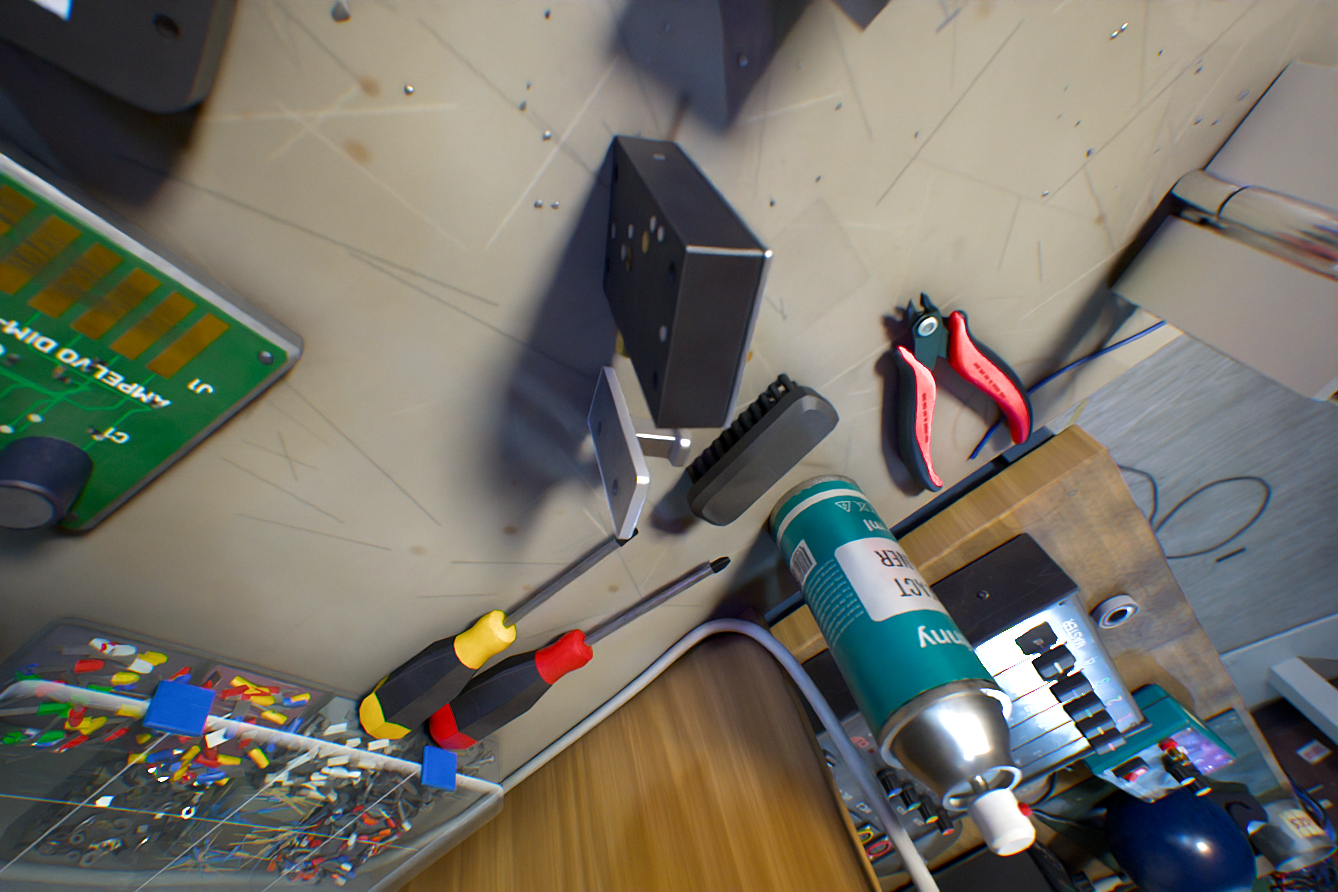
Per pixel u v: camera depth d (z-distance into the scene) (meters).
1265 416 1.828
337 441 0.298
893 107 0.271
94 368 0.243
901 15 0.253
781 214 0.285
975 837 0.812
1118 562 0.523
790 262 0.300
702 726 0.422
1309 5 0.293
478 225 0.258
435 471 0.320
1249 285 0.304
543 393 0.309
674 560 0.401
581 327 0.293
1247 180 0.311
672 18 0.235
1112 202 0.325
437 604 0.373
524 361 0.296
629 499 0.254
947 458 0.406
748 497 0.338
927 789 0.572
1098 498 0.467
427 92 0.230
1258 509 2.096
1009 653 0.467
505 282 0.273
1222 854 0.735
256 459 0.295
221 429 0.283
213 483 0.297
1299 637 2.671
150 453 0.266
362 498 0.319
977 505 0.468
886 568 0.335
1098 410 1.662
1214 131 0.316
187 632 0.342
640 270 0.222
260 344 0.250
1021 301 0.347
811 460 0.379
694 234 0.182
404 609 0.369
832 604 0.336
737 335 0.194
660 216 0.198
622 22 0.232
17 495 0.238
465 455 0.319
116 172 0.225
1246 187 0.307
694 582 0.393
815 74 0.257
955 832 0.757
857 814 0.568
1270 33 0.296
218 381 0.255
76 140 0.219
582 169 0.255
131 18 0.175
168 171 0.228
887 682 0.299
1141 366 1.603
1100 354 0.380
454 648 0.373
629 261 0.238
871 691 0.305
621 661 0.448
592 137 0.250
